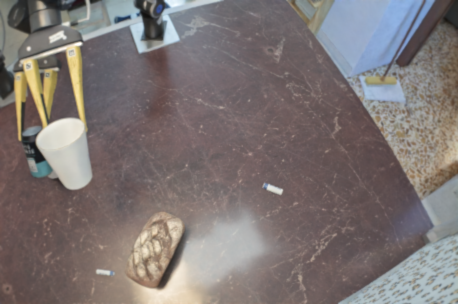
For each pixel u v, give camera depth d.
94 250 0.731
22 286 0.671
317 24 1.892
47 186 0.788
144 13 0.929
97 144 0.849
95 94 0.917
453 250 0.567
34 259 0.704
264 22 1.086
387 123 1.938
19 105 0.603
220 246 0.761
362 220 0.809
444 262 0.538
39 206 0.763
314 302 0.715
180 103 0.920
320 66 1.018
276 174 0.849
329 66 1.022
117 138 0.861
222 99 0.935
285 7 1.132
